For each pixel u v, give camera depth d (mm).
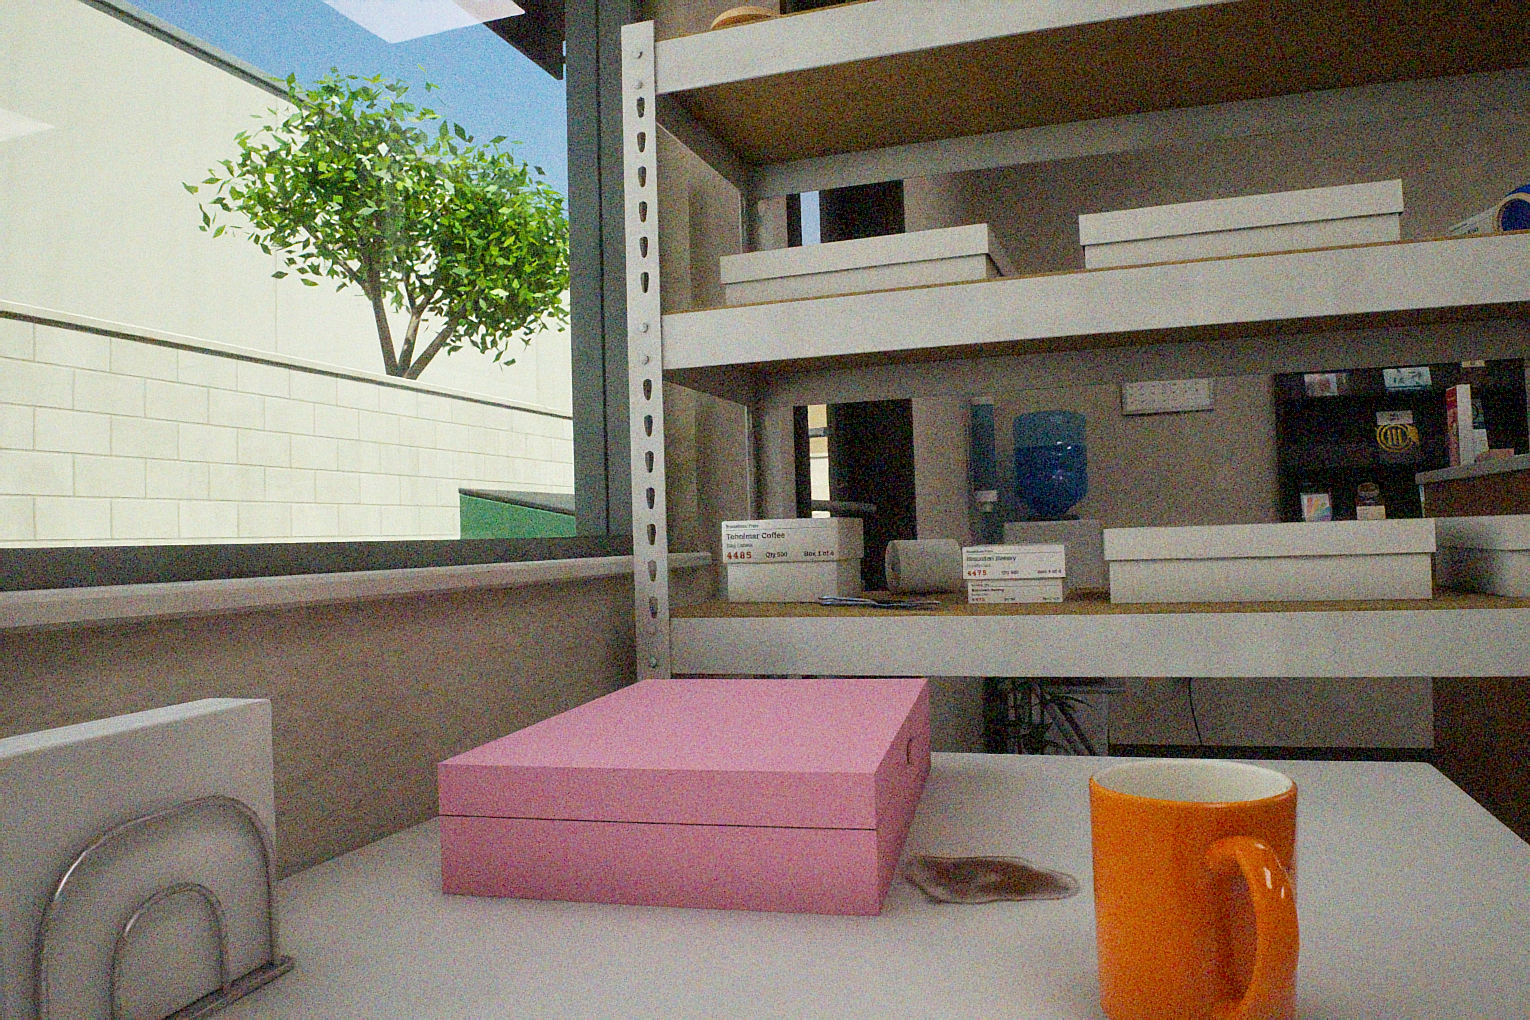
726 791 575
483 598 969
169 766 447
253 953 488
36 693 561
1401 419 3793
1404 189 3826
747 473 1496
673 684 924
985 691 4054
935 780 860
